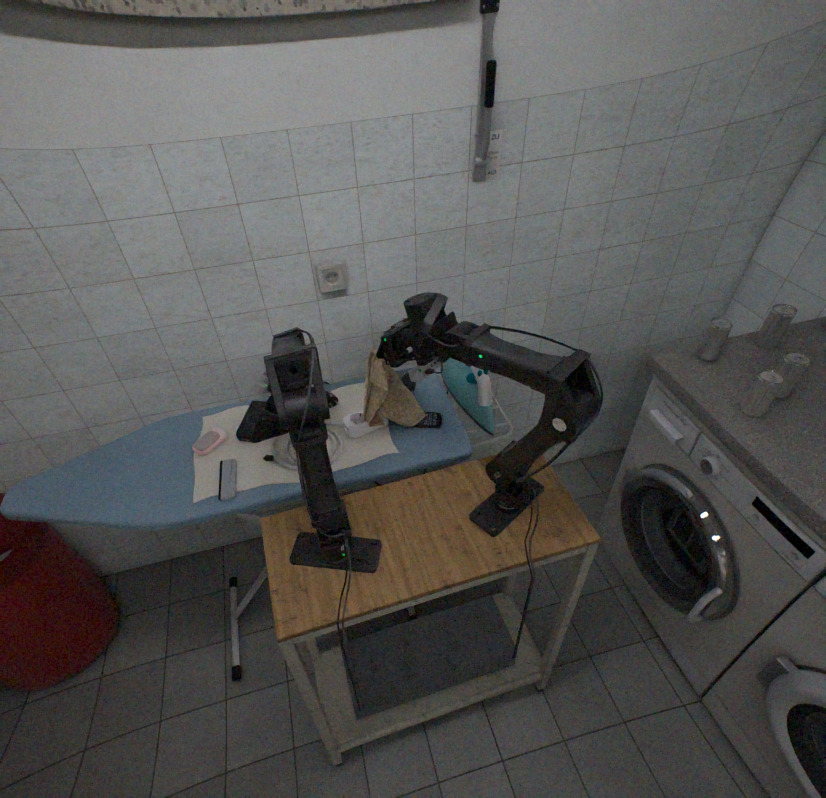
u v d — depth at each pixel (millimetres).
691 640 1676
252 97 1191
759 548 1326
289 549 1163
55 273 1331
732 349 1534
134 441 1415
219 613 1993
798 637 1296
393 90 1252
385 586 1091
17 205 1224
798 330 1581
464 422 2081
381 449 1354
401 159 1359
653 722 1685
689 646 1693
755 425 1320
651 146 1517
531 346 1904
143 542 2060
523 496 1226
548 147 1439
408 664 1585
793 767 1384
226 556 2165
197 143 1222
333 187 1361
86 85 1120
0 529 1752
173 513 1241
